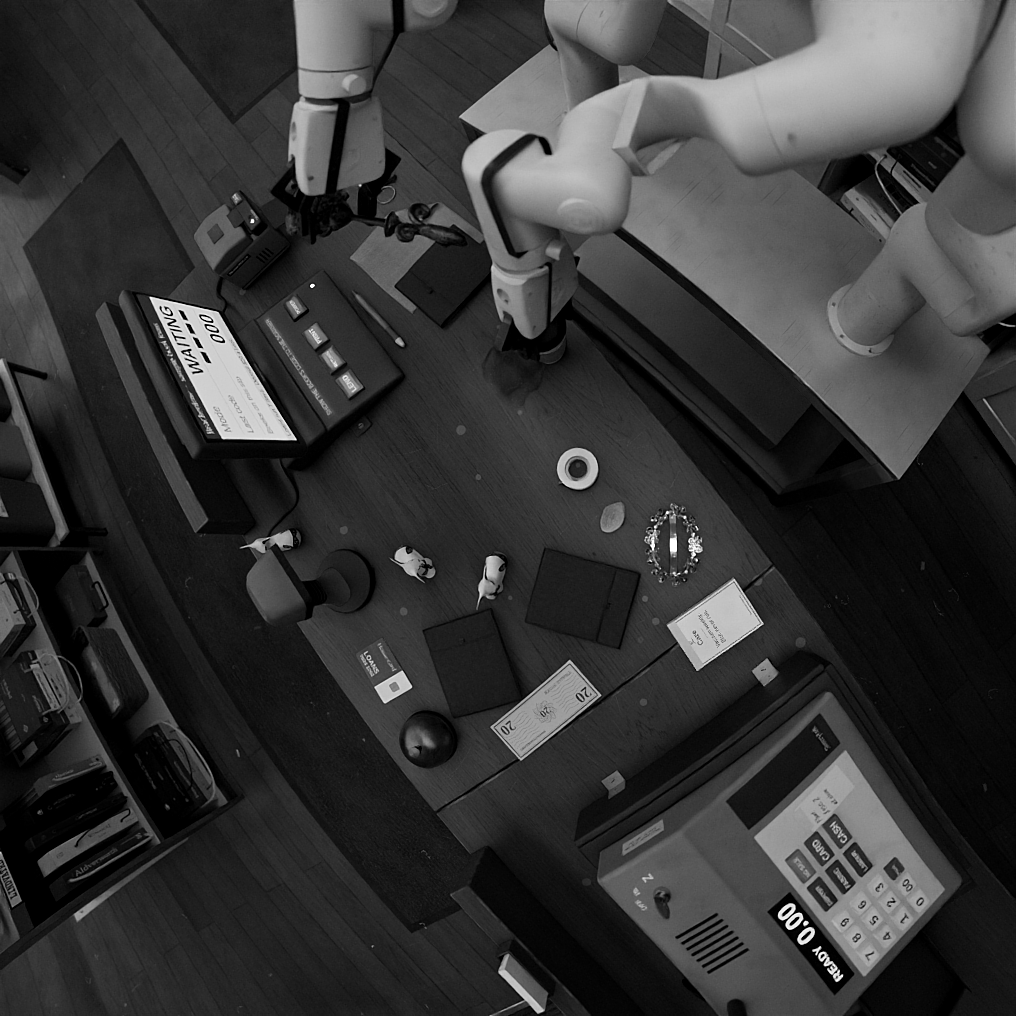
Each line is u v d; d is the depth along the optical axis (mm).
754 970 553
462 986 1688
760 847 585
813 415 1482
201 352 719
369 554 862
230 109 2109
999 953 656
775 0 1044
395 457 865
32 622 1540
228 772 1893
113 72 2292
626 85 433
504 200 475
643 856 593
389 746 839
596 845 680
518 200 469
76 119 2317
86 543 2083
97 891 1193
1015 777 1418
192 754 1818
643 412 805
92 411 2116
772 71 323
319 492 884
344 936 1777
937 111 288
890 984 646
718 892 571
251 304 933
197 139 2137
